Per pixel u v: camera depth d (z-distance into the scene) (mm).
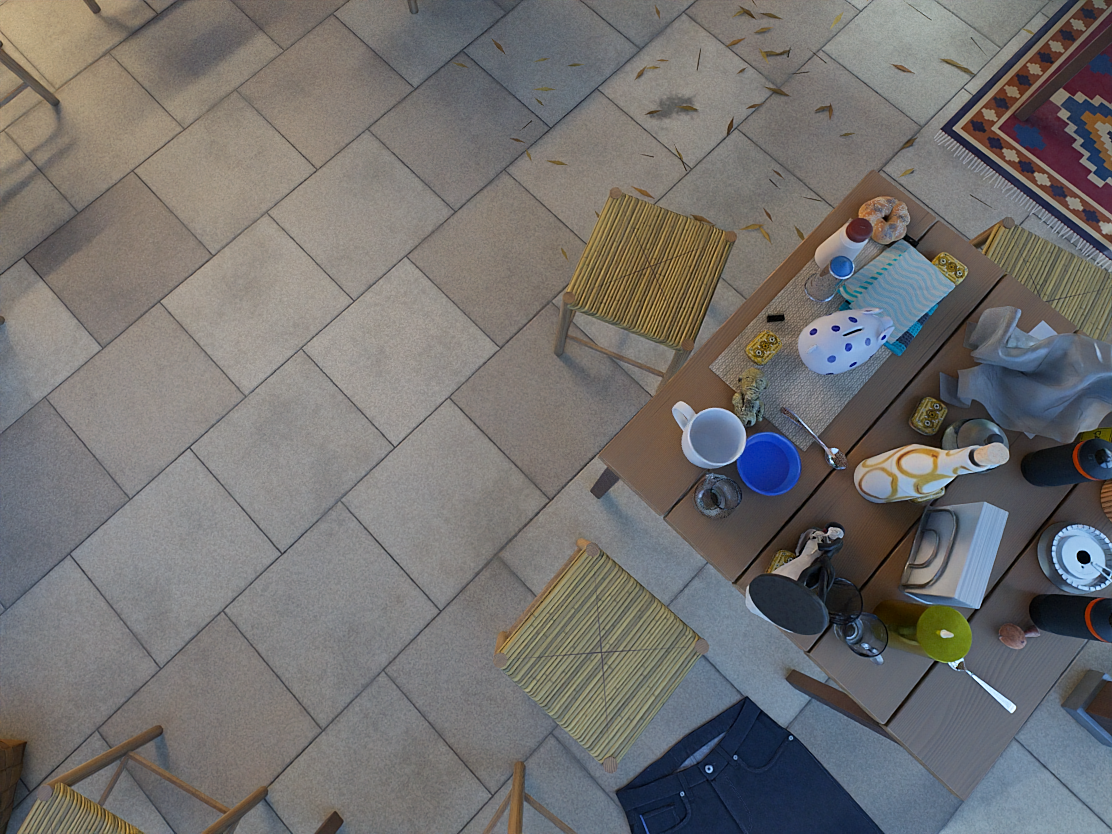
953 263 1101
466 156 1898
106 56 1985
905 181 1870
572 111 1930
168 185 1884
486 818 1509
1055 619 939
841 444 1053
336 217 1857
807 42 1978
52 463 1703
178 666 1588
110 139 1920
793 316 1099
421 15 2010
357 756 1540
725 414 975
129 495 1682
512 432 1713
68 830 1186
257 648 1596
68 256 1835
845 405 1068
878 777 1523
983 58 1961
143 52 1987
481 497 1675
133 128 1927
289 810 1515
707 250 1435
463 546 1647
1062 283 1412
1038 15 1995
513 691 1570
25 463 1703
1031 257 1426
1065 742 1538
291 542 1653
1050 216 1842
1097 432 1032
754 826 1496
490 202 1864
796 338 1090
